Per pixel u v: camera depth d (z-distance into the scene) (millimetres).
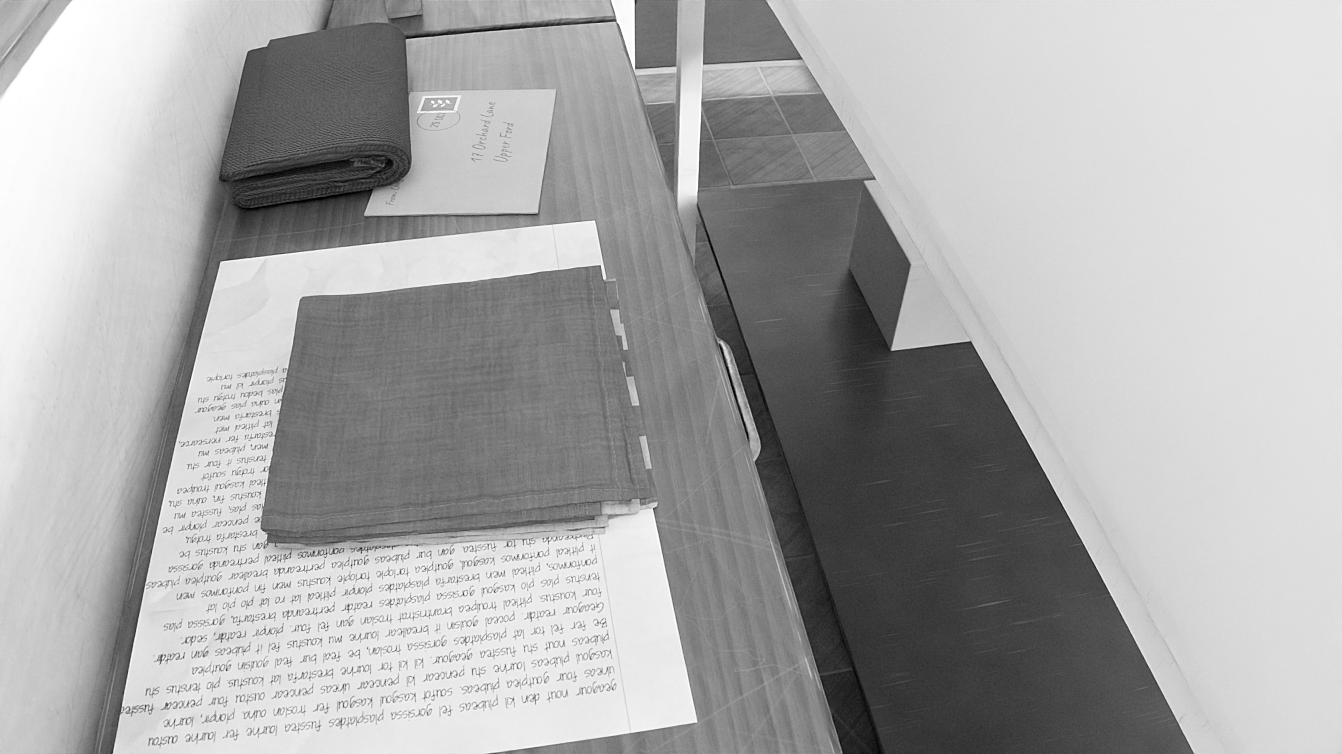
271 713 367
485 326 520
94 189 459
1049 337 510
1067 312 489
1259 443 356
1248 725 374
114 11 497
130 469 472
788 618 408
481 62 756
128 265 496
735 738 369
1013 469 1341
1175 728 1060
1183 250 390
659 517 445
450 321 522
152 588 405
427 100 708
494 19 1040
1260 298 347
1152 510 432
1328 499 322
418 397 482
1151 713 1075
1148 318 420
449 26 1027
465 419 472
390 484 442
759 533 440
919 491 1310
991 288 571
